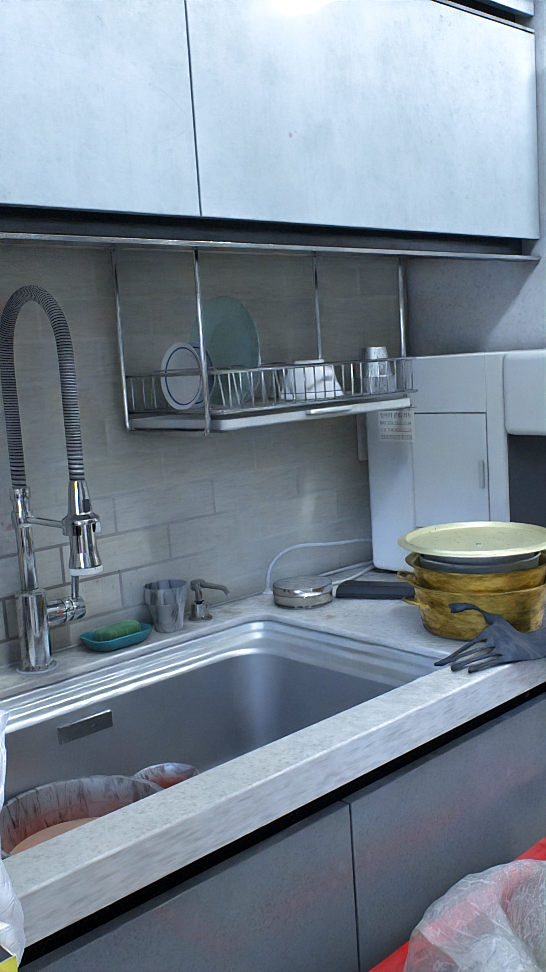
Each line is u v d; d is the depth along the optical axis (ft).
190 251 5.462
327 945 3.692
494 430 5.529
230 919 3.336
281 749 3.610
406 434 6.004
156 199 4.015
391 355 6.792
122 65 3.866
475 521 5.331
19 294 4.360
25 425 4.869
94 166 3.803
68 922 2.836
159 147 4.011
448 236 5.608
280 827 3.676
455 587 4.716
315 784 3.537
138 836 3.013
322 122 4.657
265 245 4.450
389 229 5.056
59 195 3.705
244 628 5.505
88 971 2.941
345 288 6.429
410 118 5.104
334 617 5.372
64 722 4.607
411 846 4.021
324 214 4.701
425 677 4.296
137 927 3.061
